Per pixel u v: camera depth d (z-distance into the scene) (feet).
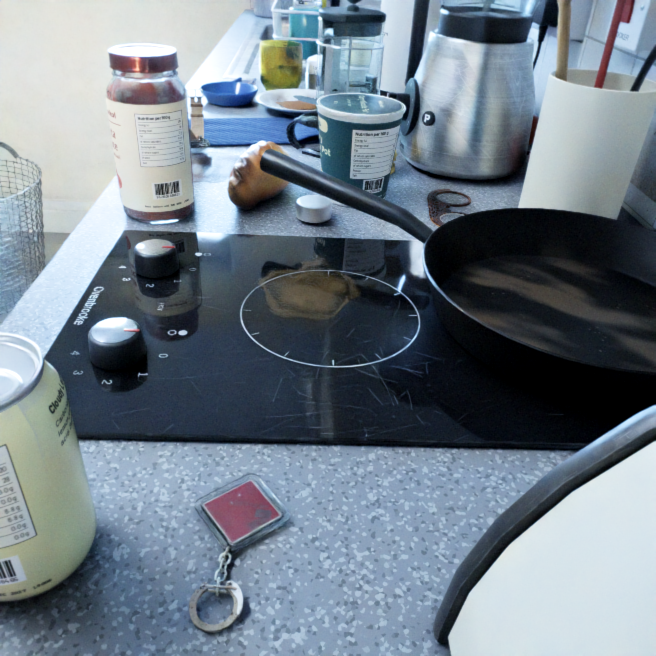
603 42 2.646
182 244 1.905
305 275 1.773
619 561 0.612
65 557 0.896
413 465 1.192
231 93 3.569
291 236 1.993
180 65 7.492
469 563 0.804
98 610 0.912
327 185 1.861
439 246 1.737
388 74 3.389
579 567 0.648
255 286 1.709
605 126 1.940
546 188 2.129
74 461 0.869
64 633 0.880
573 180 2.058
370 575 0.985
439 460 1.206
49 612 0.905
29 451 0.769
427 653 0.883
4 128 7.874
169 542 1.017
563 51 1.968
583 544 0.656
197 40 7.338
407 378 1.395
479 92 2.342
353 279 1.772
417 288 1.747
